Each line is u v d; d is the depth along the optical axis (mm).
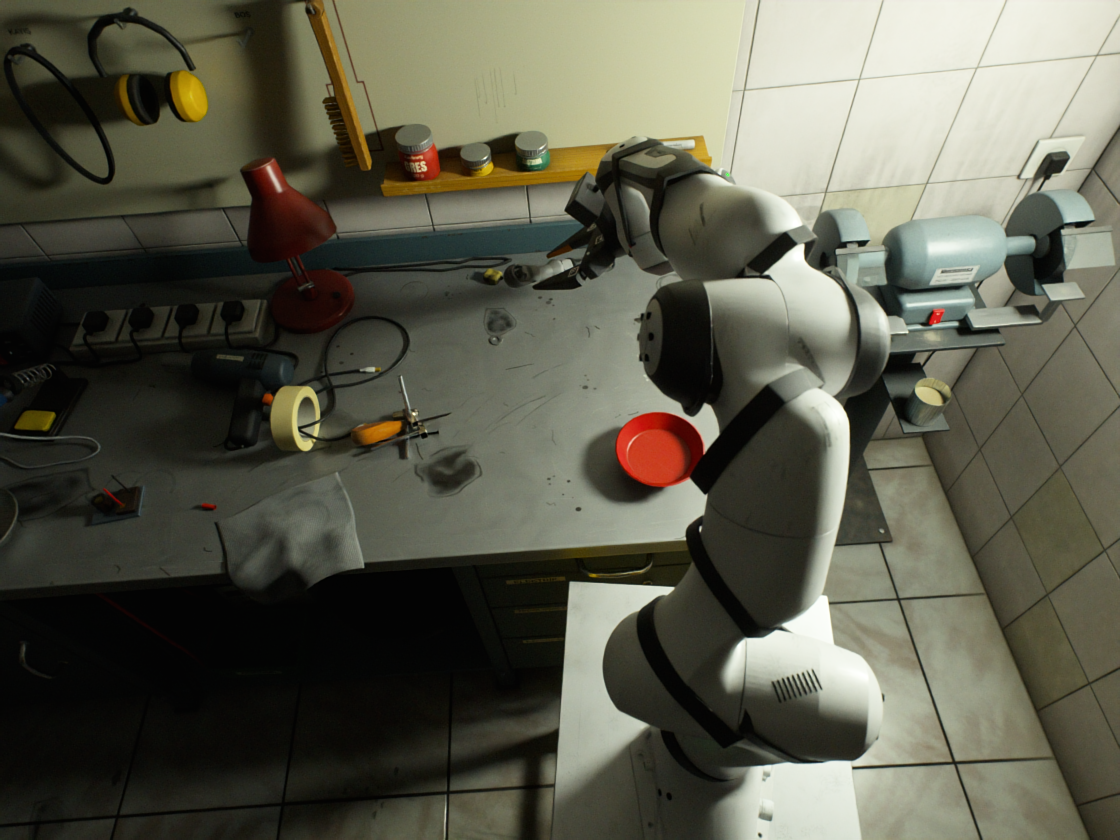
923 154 1439
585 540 1182
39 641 1498
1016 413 1790
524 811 1754
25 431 1361
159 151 1320
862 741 649
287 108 1263
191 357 1387
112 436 1363
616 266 1534
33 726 1945
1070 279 1572
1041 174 1481
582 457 1272
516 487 1246
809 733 649
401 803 1781
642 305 1466
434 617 1901
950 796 1718
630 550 1192
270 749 1871
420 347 1440
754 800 873
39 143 1298
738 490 596
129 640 1715
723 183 770
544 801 1763
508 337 1440
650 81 1253
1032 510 1758
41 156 1319
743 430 584
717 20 1176
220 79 1217
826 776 960
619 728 1008
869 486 2172
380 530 1216
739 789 858
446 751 1841
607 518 1202
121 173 1353
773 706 653
